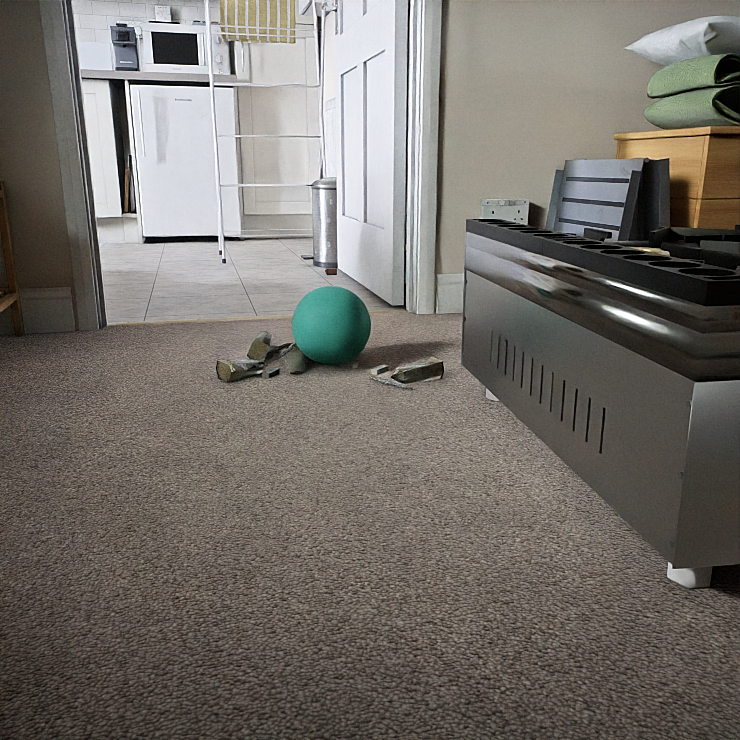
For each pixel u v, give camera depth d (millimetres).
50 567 847
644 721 615
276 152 4328
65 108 1881
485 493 1031
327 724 610
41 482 1070
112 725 611
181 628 735
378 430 1273
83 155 1950
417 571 835
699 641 717
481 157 2183
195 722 613
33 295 1980
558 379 1036
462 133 2151
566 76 2179
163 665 682
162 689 651
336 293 1604
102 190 4089
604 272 879
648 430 802
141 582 815
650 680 663
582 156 2257
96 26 4372
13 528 937
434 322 2138
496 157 2194
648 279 782
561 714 622
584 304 936
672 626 739
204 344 1879
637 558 864
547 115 2197
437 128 2115
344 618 749
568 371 1002
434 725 609
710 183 1872
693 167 1898
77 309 2015
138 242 4244
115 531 927
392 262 2313
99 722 615
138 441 1225
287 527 935
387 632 727
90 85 3934
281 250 3905
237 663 683
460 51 2088
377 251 2493
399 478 1080
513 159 2208
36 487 1054
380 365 1639
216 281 2880
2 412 1369
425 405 1405
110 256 3634
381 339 1932
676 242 1455
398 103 2187
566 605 772
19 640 719
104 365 1684
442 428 1283
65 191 1931
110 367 1667
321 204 3190
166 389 1505
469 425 1298
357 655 694
